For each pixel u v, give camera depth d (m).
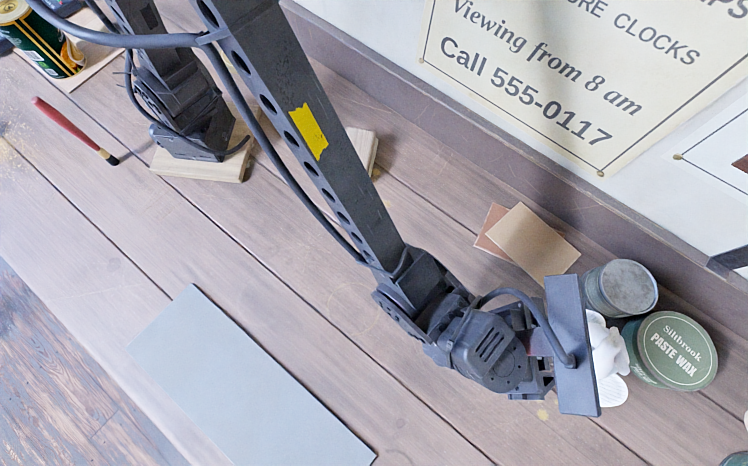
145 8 0.332
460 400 0.497
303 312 0.539
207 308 0.535
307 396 0.493
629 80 0.375
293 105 0.213
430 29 0.492
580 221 0.561
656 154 0.421
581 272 0.561
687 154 0.393
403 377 0.507
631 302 0.486
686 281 0.511
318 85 0.219
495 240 0.572
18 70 0.701
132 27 0.339
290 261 0.566
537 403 0.496
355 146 0.594
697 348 0.482
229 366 0.507
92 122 0.659
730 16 0.289
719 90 0.331
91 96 0.679
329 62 0.683
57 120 0.509
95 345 0.521
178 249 0.573
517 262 0.559
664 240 0.484
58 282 0.554
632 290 0.492
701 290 0.506
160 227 0.586
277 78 0.201
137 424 1.269
